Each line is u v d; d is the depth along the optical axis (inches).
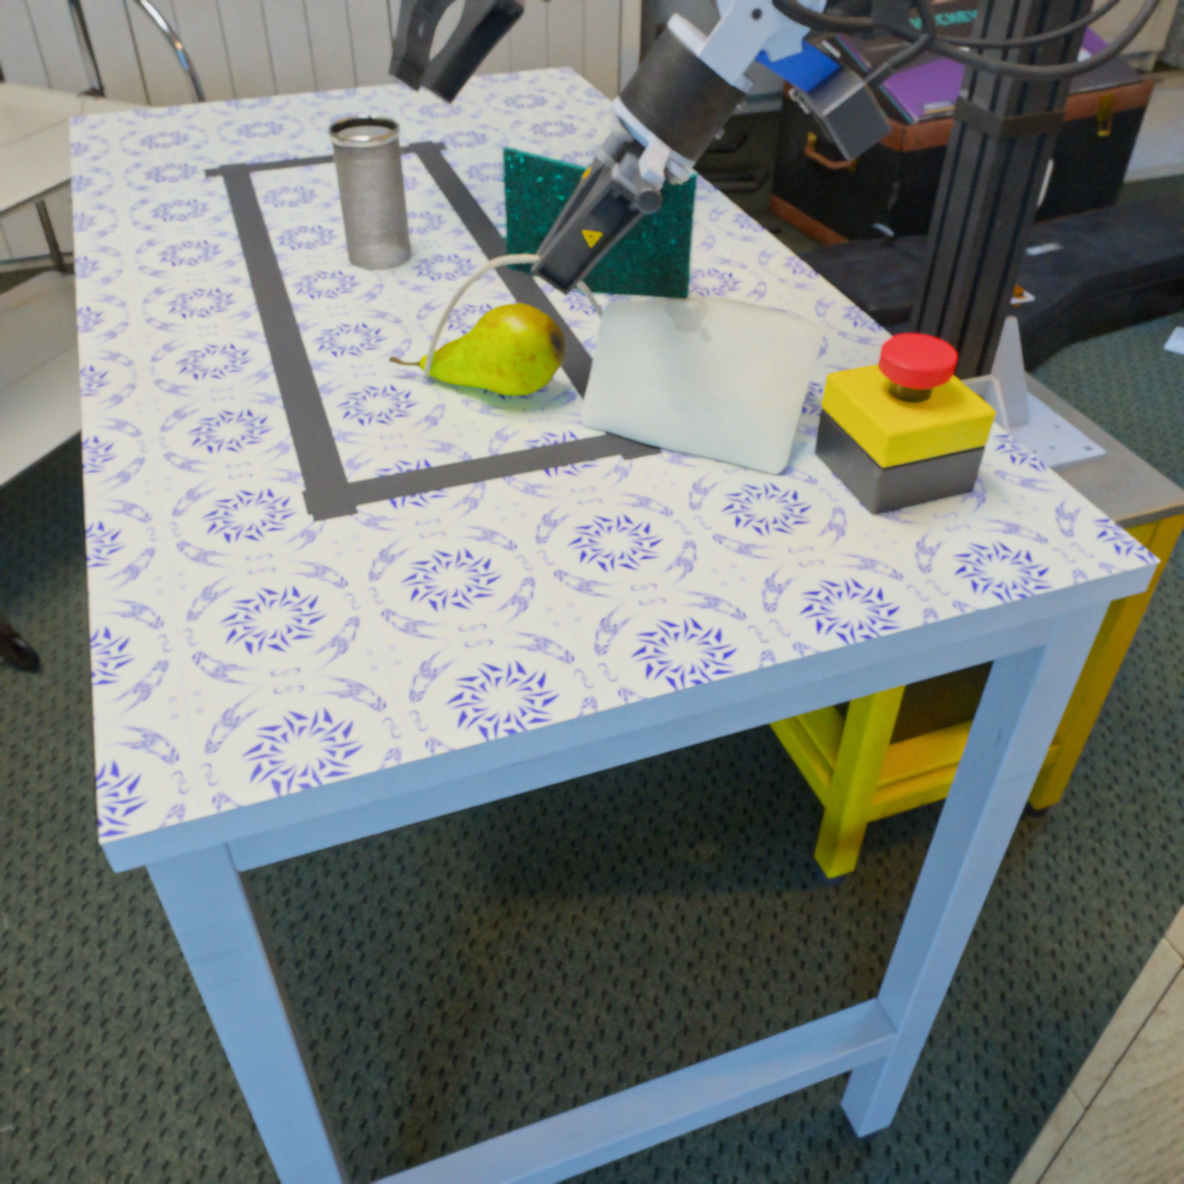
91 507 24.25
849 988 46.16
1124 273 86.21
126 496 24.57
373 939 47.72
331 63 94.92
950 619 21.80
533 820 52.58
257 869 50.38
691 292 32.45
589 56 102.04
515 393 27.25
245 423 26.88
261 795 18.27
